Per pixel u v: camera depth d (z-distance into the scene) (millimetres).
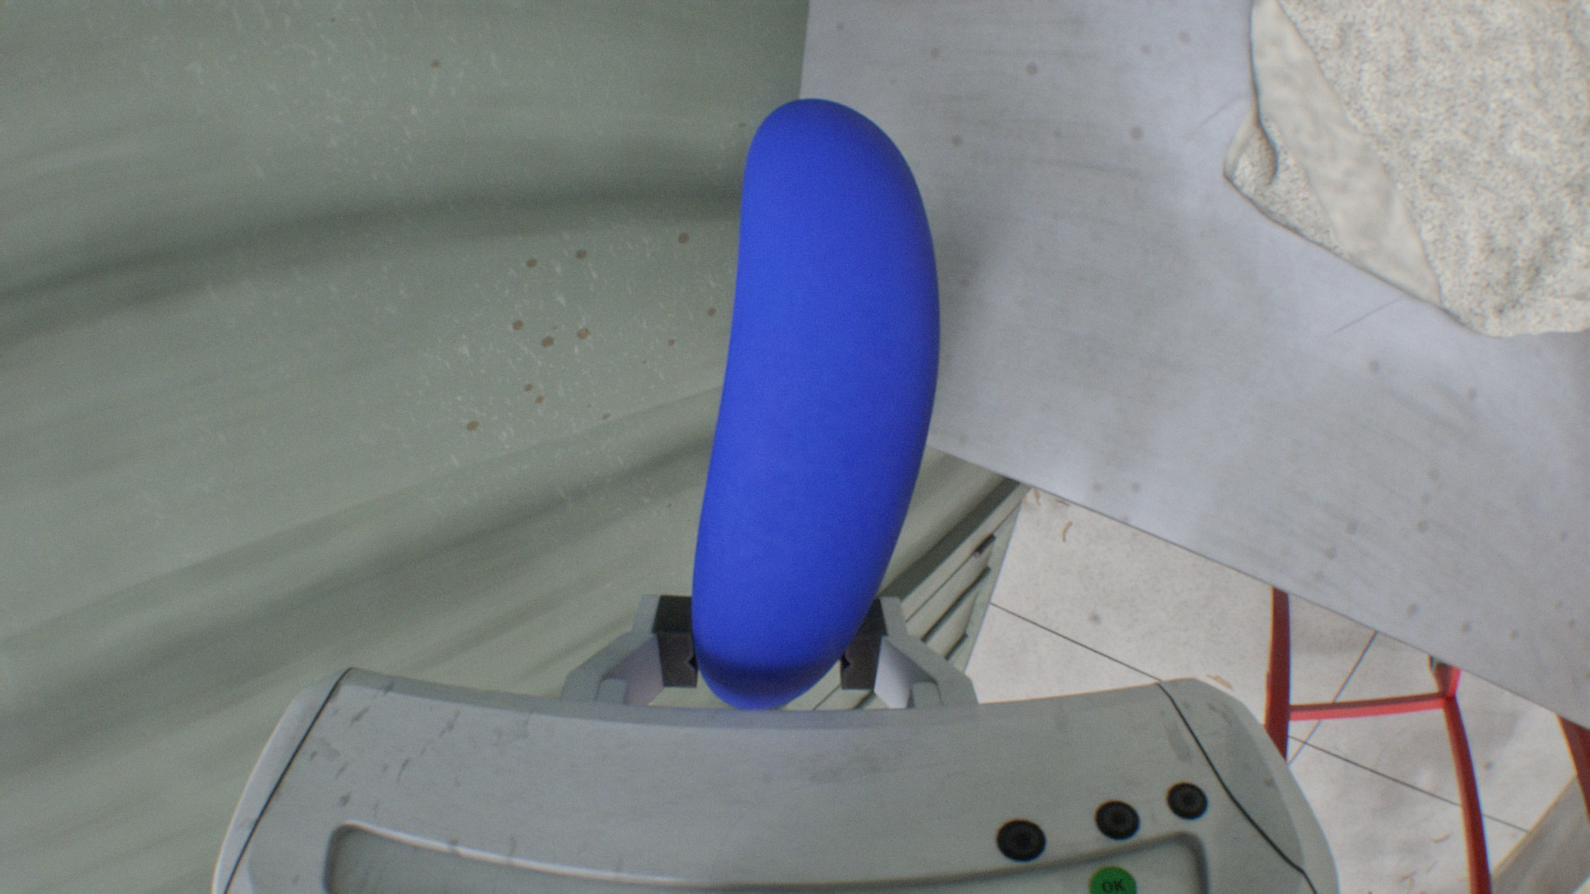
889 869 84
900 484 118
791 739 108
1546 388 132
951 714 113
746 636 125
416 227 275
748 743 107
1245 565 253
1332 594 224
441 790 92
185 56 148
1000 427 323
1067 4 238
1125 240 258
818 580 119
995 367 316
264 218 219
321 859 74
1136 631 1282
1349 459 210
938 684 130
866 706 997
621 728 109
